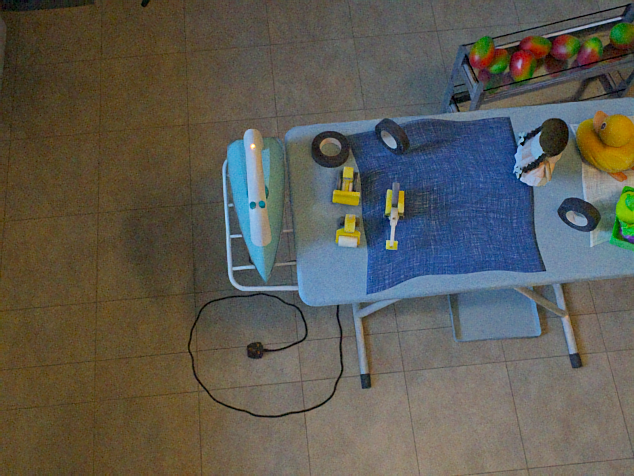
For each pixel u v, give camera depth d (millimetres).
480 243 1361
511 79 2023
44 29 2663
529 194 1400
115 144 2467
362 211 1390
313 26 2654
